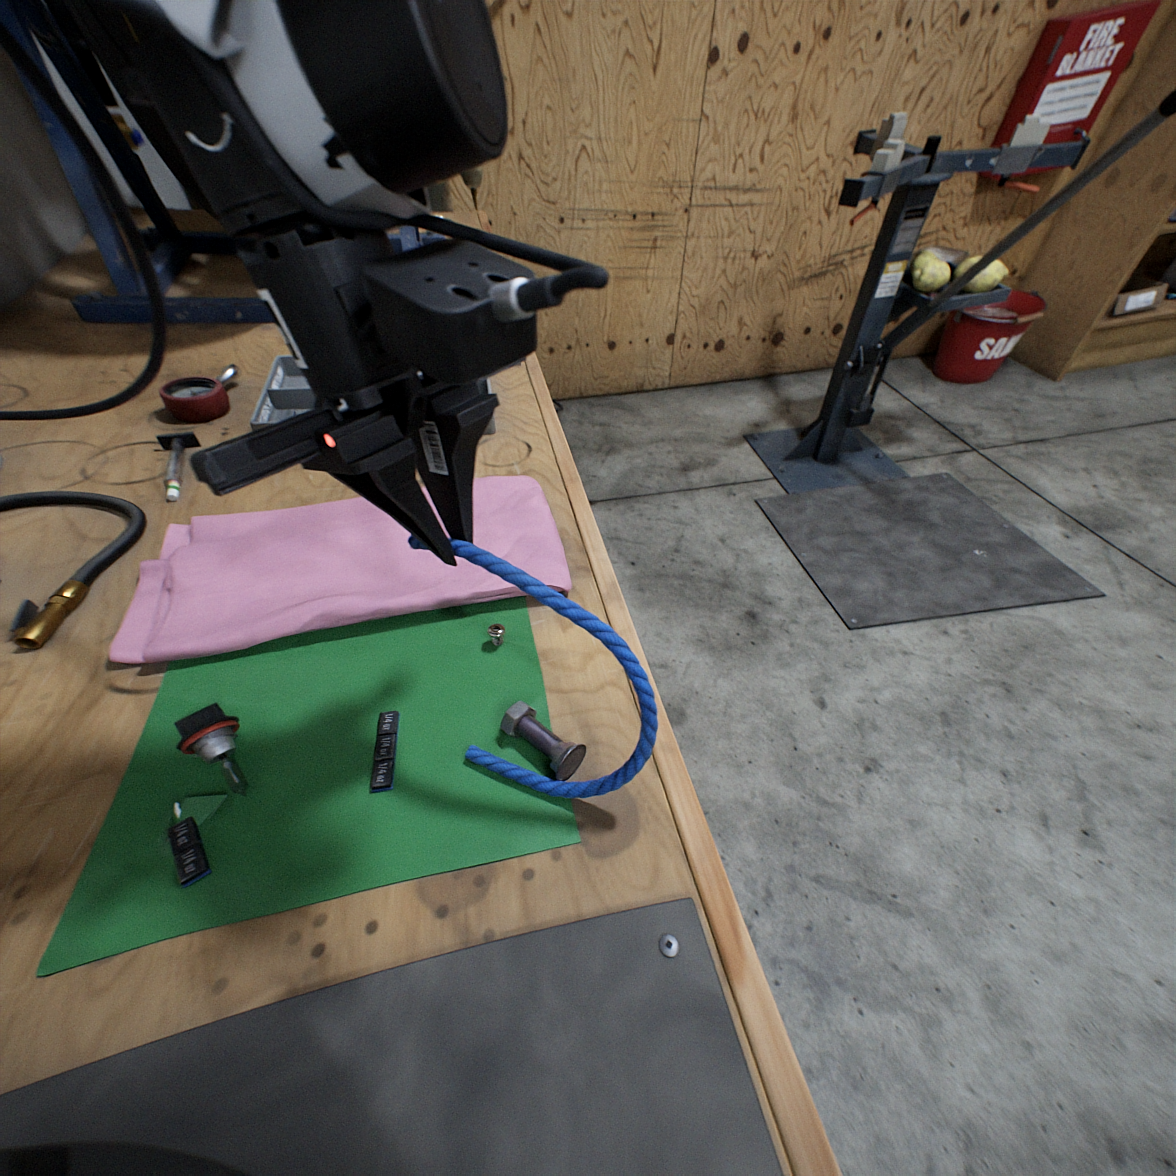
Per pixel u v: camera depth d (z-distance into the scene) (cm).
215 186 24.2
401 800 38.9
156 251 105.3
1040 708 151.6
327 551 53.7
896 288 191.2
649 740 34.5
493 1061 29.7
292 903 35.0
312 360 26.8
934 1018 108.7
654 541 197.6
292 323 26.2
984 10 216.1
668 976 31.8
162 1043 30.8
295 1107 29.0
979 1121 101.0
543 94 202.6
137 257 31.1
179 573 51.4
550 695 44.7
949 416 250.1
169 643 46.6
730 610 174.7
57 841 38.3
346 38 20.4
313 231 25.3
